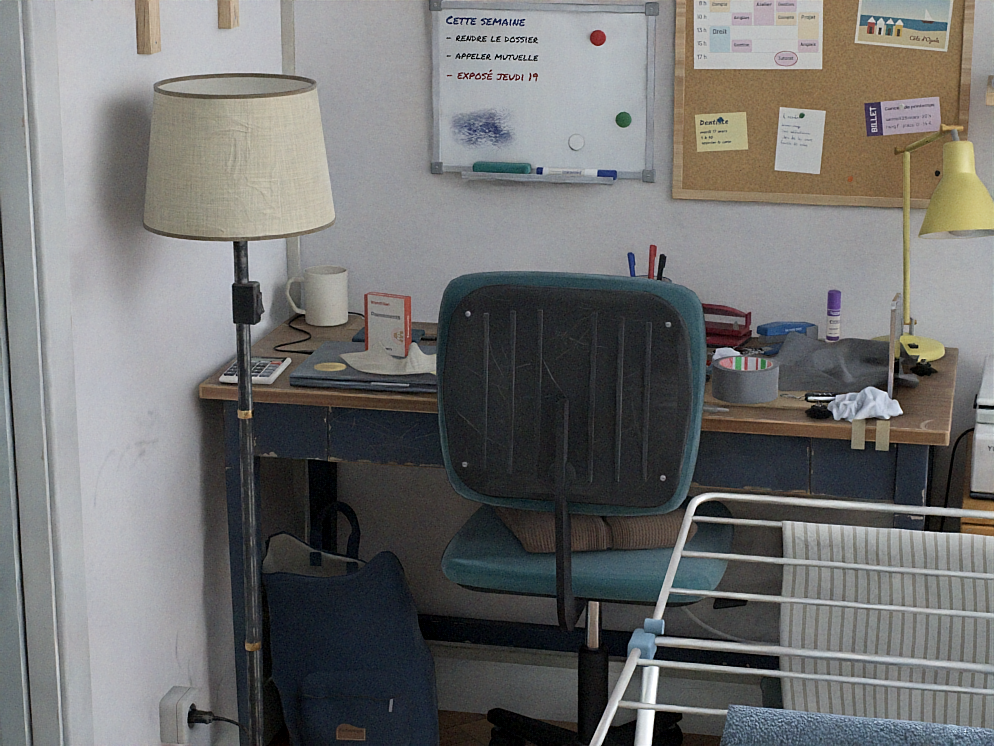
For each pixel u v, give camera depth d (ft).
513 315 10.502
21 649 9.823
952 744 5.607
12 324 9.451
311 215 9.942
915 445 10.559
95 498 10.194
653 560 10.993
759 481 10.792
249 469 10.486
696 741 12.813
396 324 11.480
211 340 11.592
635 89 12.033
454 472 10.750
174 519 11.213
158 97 9.878
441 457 11.140
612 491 10.534
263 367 11.392
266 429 11.326
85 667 10.061
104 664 10.417
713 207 12.137
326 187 10.072
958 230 10.775
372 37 12.327
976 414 10.949
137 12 10.313
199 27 11.152
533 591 10.978
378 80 12.383
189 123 9.739
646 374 10.401
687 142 12.034
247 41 11.870
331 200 10.146
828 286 12.105
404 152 12.457
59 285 9.533
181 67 10.940
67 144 9.656
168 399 11.032
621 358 10.416
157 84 10.063
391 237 12.605
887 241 11.968
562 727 13.004
